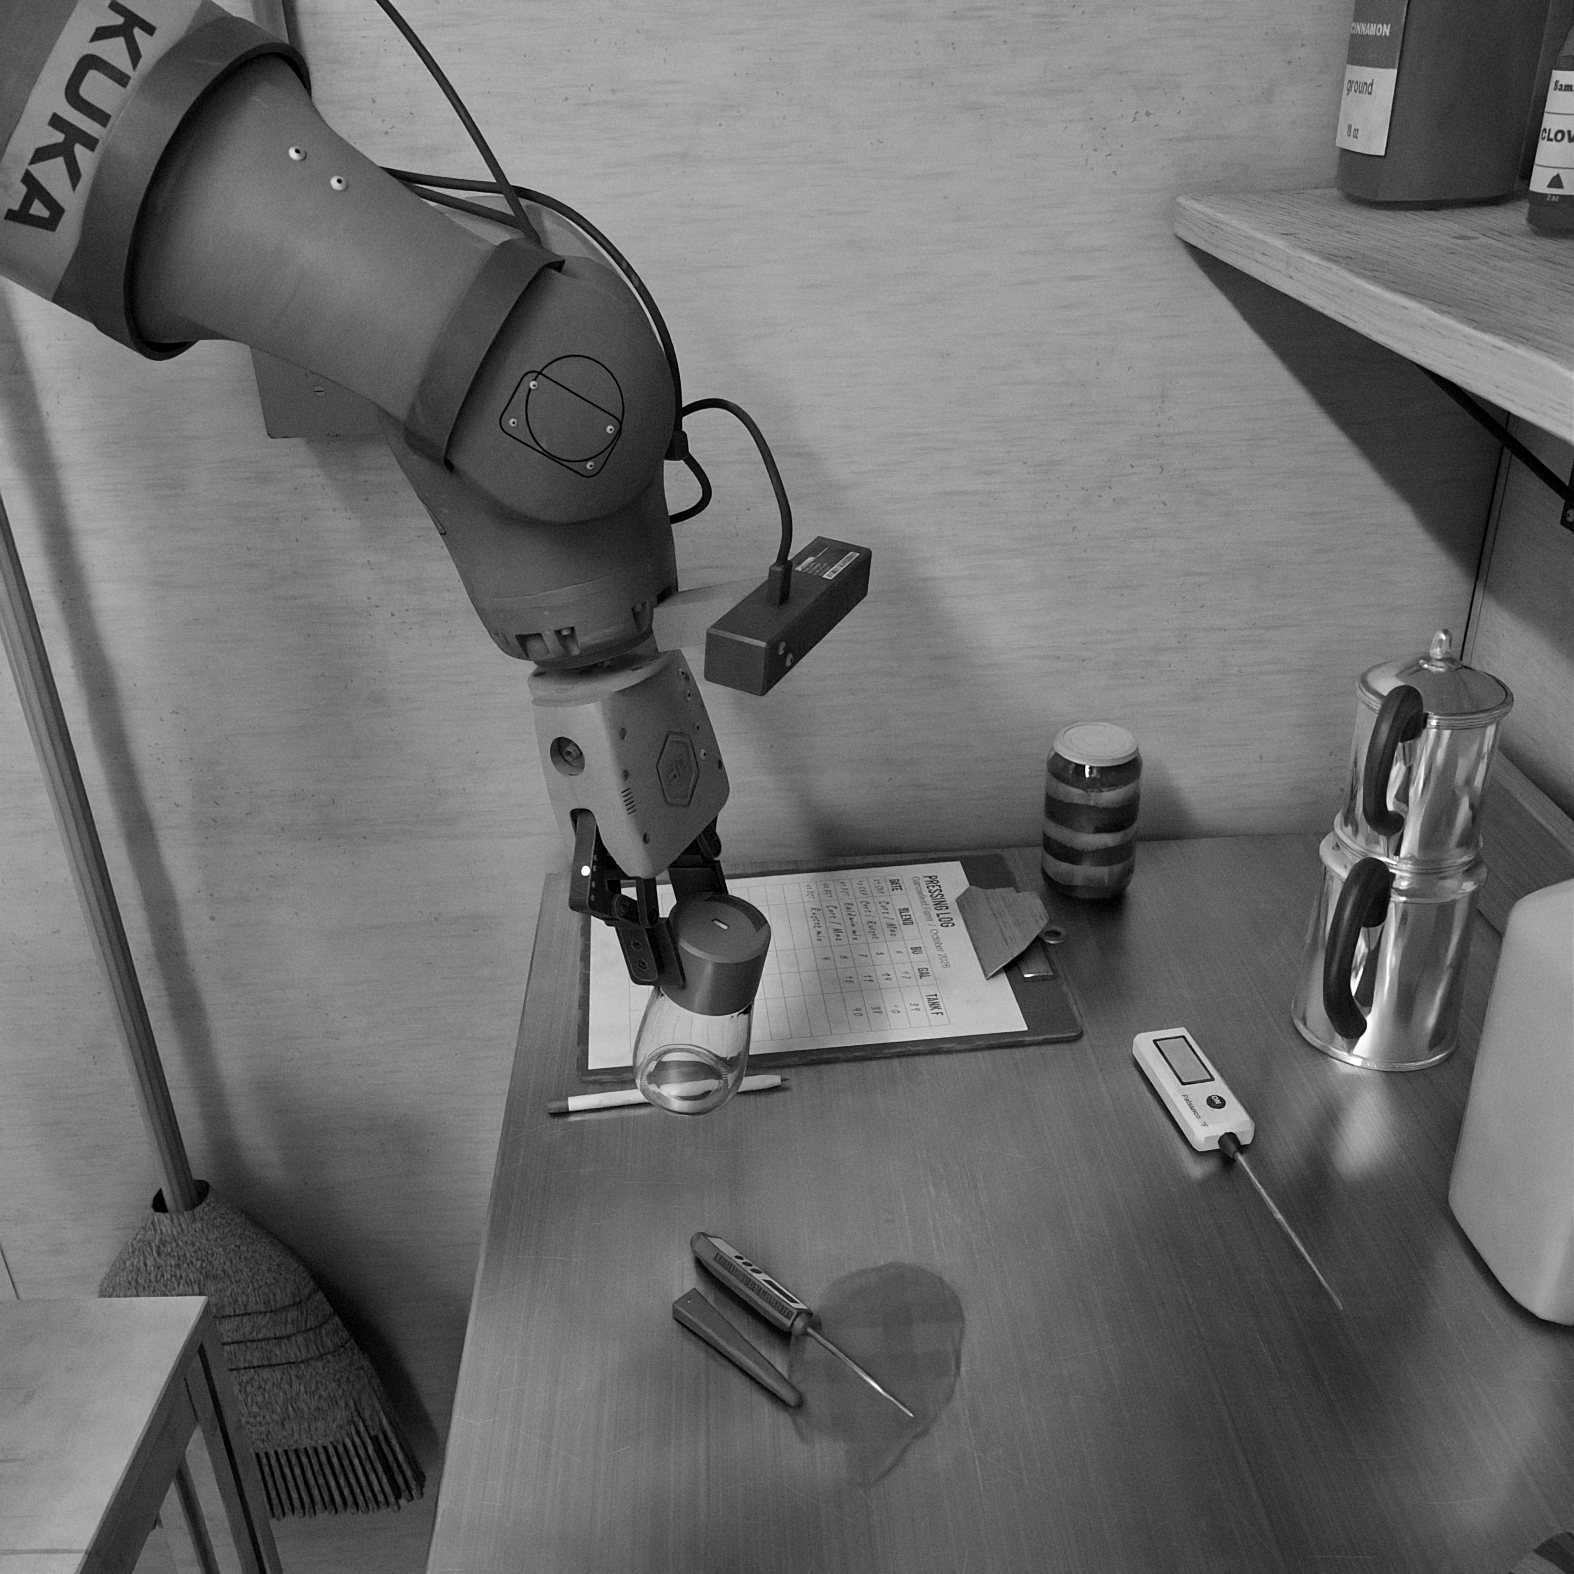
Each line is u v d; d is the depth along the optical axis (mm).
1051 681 1140
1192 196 966
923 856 1159
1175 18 938
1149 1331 750
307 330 597
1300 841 1161
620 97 942
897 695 1139
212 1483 863
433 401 606
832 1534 659
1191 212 943
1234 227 867
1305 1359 733
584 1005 998
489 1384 734
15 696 1104
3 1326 837
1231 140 972
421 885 1194
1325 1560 642
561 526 680
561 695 736
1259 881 1113
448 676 1113
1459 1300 763
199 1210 1240
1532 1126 873
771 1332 756
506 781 1156
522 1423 714
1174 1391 719
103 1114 1280
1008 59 943
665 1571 646
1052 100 955
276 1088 1278
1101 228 992
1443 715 819
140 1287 1265
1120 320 1020
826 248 989
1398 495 1087
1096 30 939
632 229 977
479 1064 1277
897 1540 655
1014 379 1034
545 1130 895
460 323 597
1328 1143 865
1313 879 1113
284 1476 1393
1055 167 973
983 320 1015
